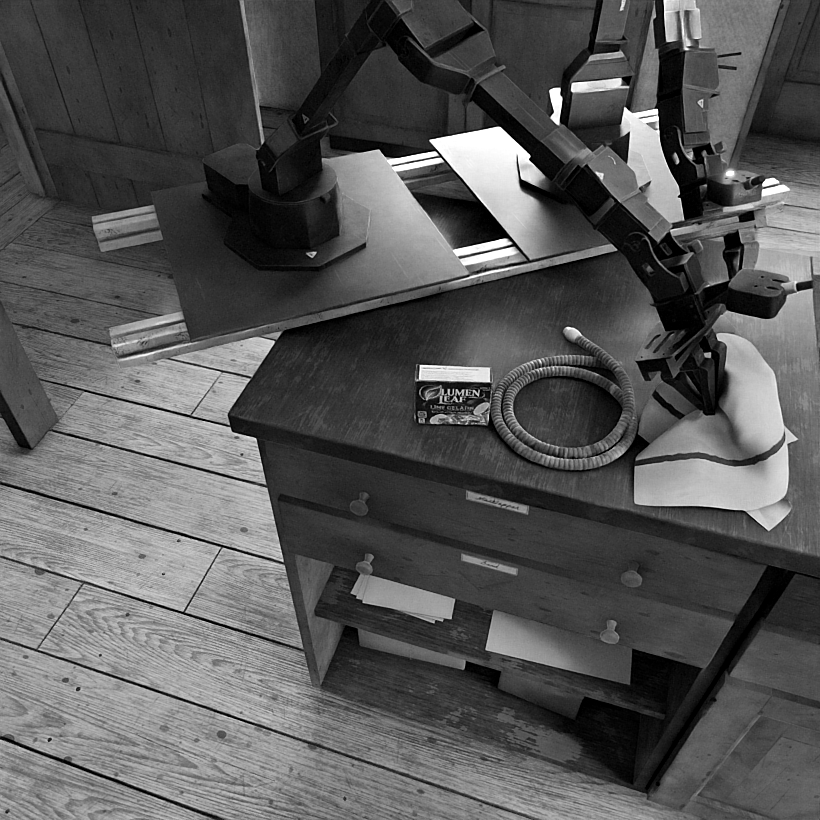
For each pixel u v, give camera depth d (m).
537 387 0.949
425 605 1.343
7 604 1.746
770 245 2.734
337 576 1.391
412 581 1.080
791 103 3.192
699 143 0.916
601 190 0.758
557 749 1.417
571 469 0.849
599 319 1.041
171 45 2.321
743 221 0.947
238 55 2.266
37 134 2.739
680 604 0.928
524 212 1.145
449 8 0.785
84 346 2.373
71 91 2.574
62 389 2.240
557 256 1.074
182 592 1.766
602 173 0.757
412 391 0.945
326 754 1.510
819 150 3.222
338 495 0.988
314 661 1.434
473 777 1.478
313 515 1.040
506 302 1.068
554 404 0.928
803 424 0.902
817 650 0.900
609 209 0.755
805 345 1.001
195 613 1.728
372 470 0.927
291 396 0.940
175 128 2.530
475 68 0.765
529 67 2.721
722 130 2.994
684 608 0.925
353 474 0.945
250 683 1.612
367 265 1.053
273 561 1.834
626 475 0.850
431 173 1.282
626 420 0.880
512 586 1.009
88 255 2.717
